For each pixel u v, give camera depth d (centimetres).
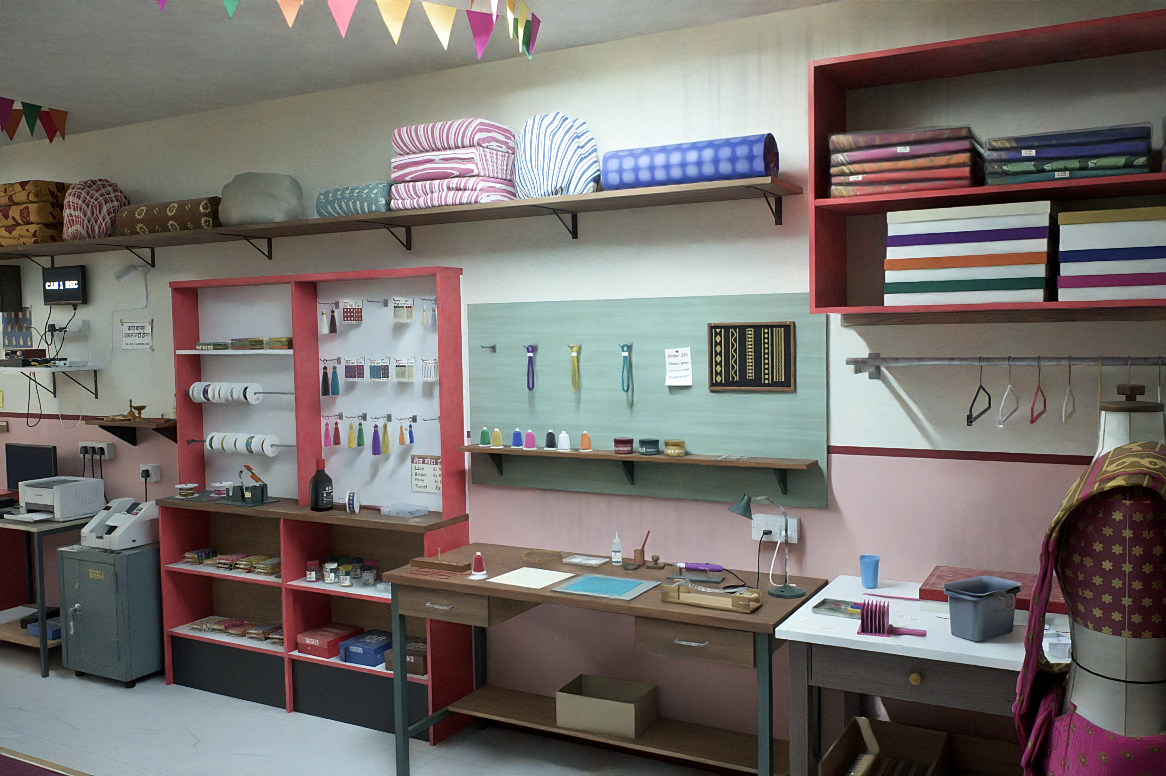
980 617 273.9
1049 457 317.7
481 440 411.7
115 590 474.6
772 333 356.3
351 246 450.9
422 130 387.4
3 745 417.8
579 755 397.5
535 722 383.7
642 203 368.0
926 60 304.0
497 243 413.2
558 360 400.4
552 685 413.1
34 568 580.0
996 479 325.7
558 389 401.2
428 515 424.8
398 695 377.8
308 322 455.8
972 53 297.0
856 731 333.3
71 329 535.6
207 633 478.0
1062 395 314.9
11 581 576.1
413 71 422.3
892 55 297.5
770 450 360.1
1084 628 180.5
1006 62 308.1
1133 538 169.9
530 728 419.6
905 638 279.9
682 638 318.1
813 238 311.5
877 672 281.3
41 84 432.4
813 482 353.2
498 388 415.0
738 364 363.1
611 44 382.8
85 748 413.2
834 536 352.5
